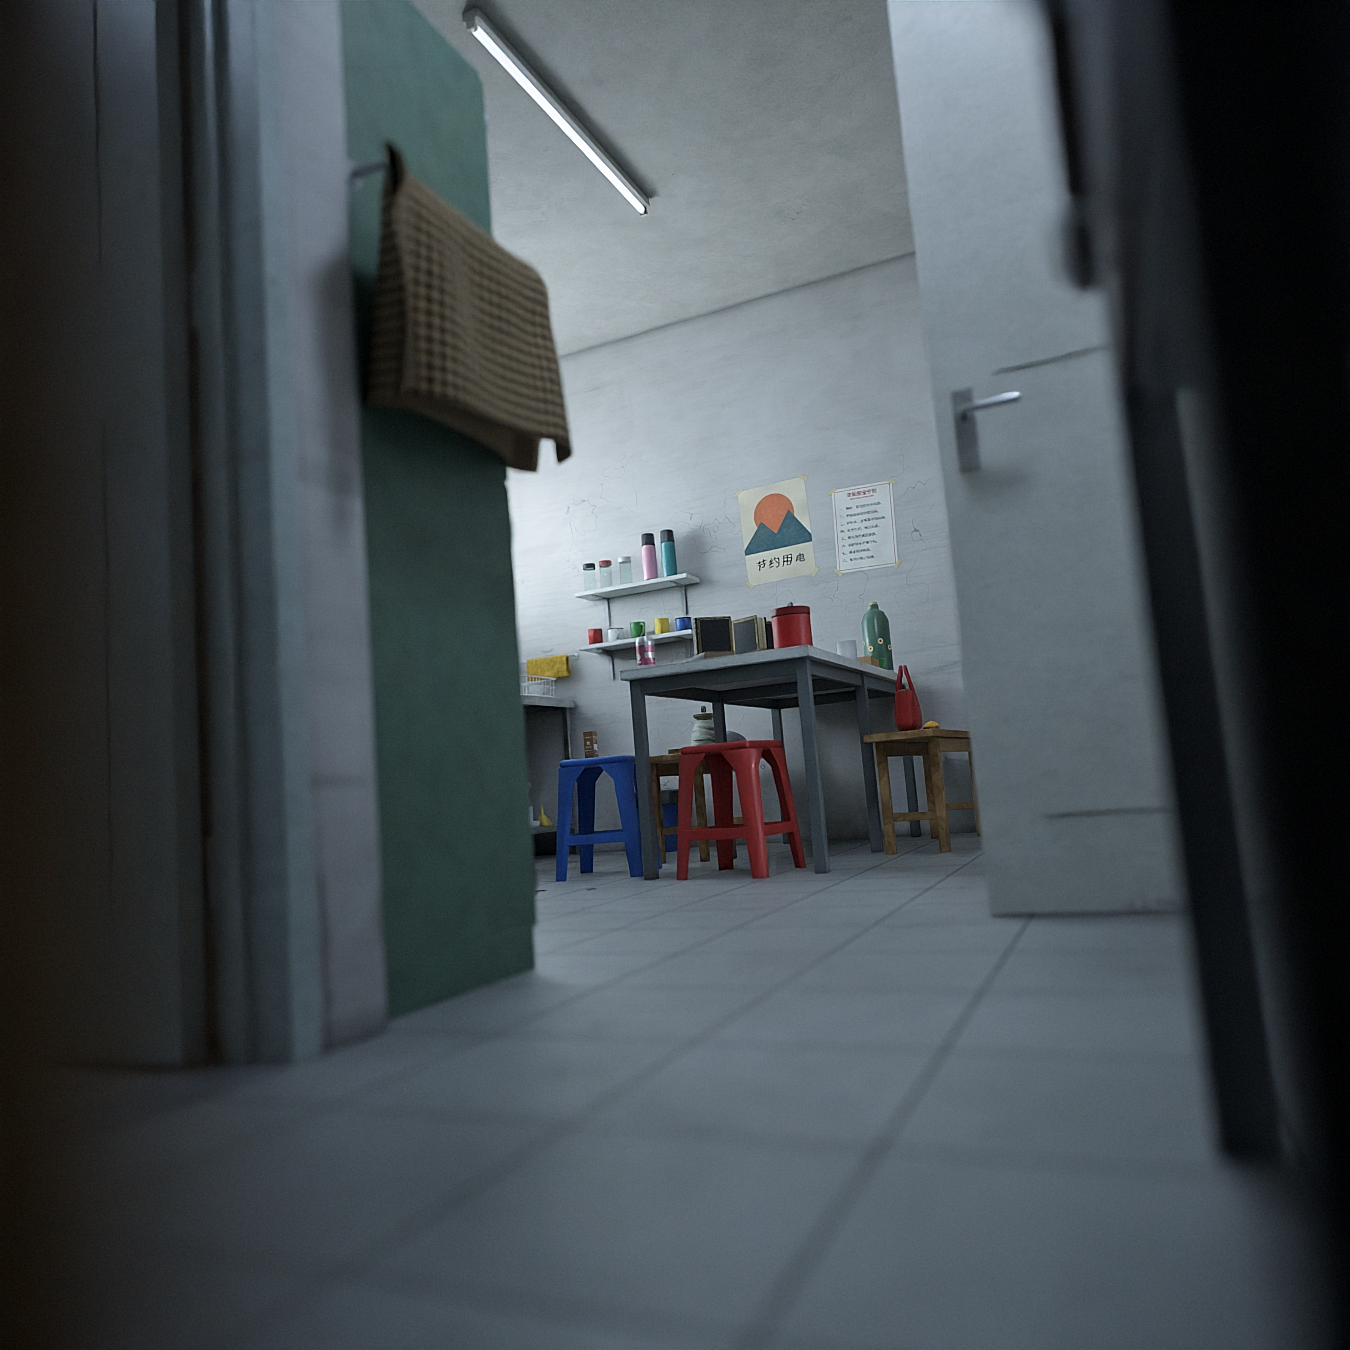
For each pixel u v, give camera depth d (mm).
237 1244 742
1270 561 205
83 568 63
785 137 3899
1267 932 201
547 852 5508
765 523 5086
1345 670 198
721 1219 718
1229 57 214
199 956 1313
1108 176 513
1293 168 208
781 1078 1045
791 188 4240
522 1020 1420
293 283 1426
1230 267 212
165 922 66
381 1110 1046
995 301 2095
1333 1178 194
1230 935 757
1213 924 762
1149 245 230
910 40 2213
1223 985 757
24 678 58
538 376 1846
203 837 1341
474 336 1698
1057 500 2017
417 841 1593
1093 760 1957
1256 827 203
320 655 1388
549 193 4138
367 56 1716
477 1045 1294
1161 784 1904
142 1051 64
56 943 59
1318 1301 194
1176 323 215
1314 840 199
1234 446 209
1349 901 196
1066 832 1973
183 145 1449
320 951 1324
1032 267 2067
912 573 4753
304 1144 957
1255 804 203
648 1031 1295
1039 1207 696
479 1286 647
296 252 1439
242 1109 1091
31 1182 55
